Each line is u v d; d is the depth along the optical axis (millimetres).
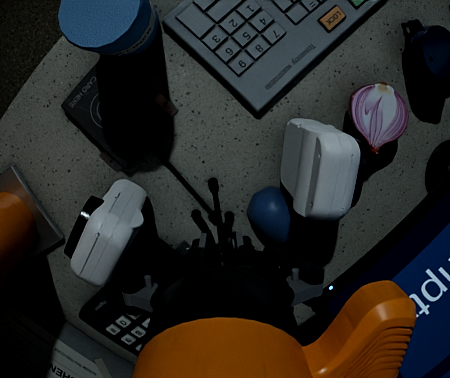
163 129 341
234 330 101
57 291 419
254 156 375
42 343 366
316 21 313
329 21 310
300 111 361
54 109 332
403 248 260
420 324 198
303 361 99
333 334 105
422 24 328
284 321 119
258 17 306
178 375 81
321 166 256
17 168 351
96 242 258
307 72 345
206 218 397
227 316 109
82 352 419
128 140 341
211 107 351
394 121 331
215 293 126
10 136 336
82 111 325
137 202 321
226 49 316
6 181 345
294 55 326
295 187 303
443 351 167
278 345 98
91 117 328
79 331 449
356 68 347
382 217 421
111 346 465
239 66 323
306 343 496
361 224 421
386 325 90
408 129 379
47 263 401
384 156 389
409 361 183
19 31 890
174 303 127
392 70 350
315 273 188
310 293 187
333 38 321
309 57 328
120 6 200
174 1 305
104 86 318
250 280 141
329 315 273
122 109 329
